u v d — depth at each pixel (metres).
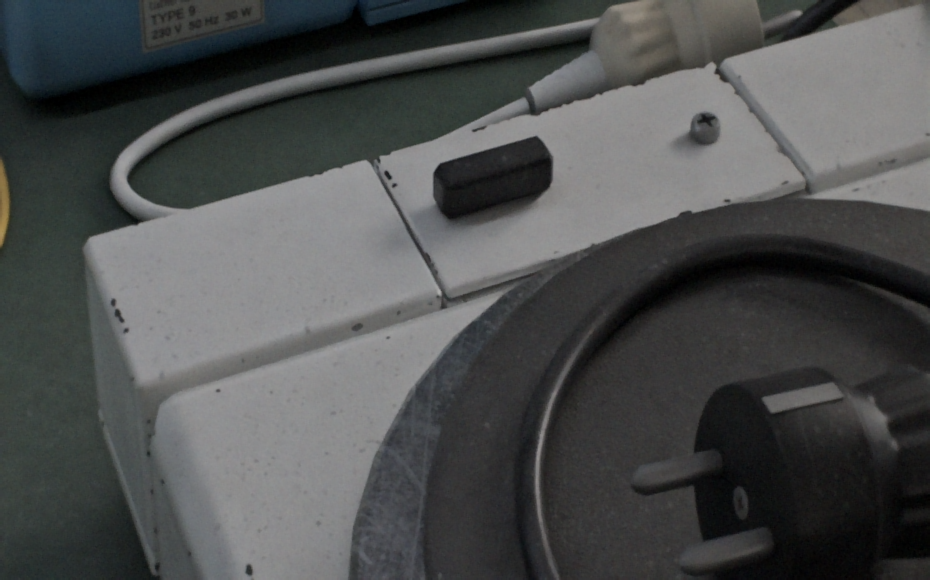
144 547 0.479
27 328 0.558
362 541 0.413
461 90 0.642
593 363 0.432
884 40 0.548
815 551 0.362
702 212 0.469
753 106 0.527
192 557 0.422
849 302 0.448
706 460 0.379
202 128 0.625
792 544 0.360
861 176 0.511
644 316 0.443
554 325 0.441
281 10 0.640
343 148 0.619
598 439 0.416
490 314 0.463
